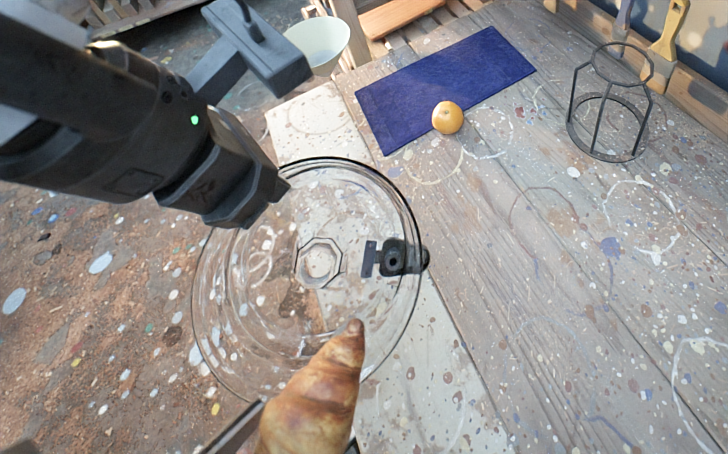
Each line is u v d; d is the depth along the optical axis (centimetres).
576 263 57.0
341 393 27.0
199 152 29.0
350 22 90.0
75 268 140.4
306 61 29.1
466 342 51.0
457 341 51.0
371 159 71.8
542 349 49.8
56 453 105.3
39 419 110.6
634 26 85.2
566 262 57.0
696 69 75.8
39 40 18.5
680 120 73.4
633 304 52.7
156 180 25.9
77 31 22.5
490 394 47.8
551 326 51.5
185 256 140.9
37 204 160.1
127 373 117.0
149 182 25.7
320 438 25.1
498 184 66.5
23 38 17.8
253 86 201.0
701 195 62.8
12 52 17.3
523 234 60.3
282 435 25.1
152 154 25.2
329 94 84.2
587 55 87.5
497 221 62.0
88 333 125.3
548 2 88.7
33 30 18.5
